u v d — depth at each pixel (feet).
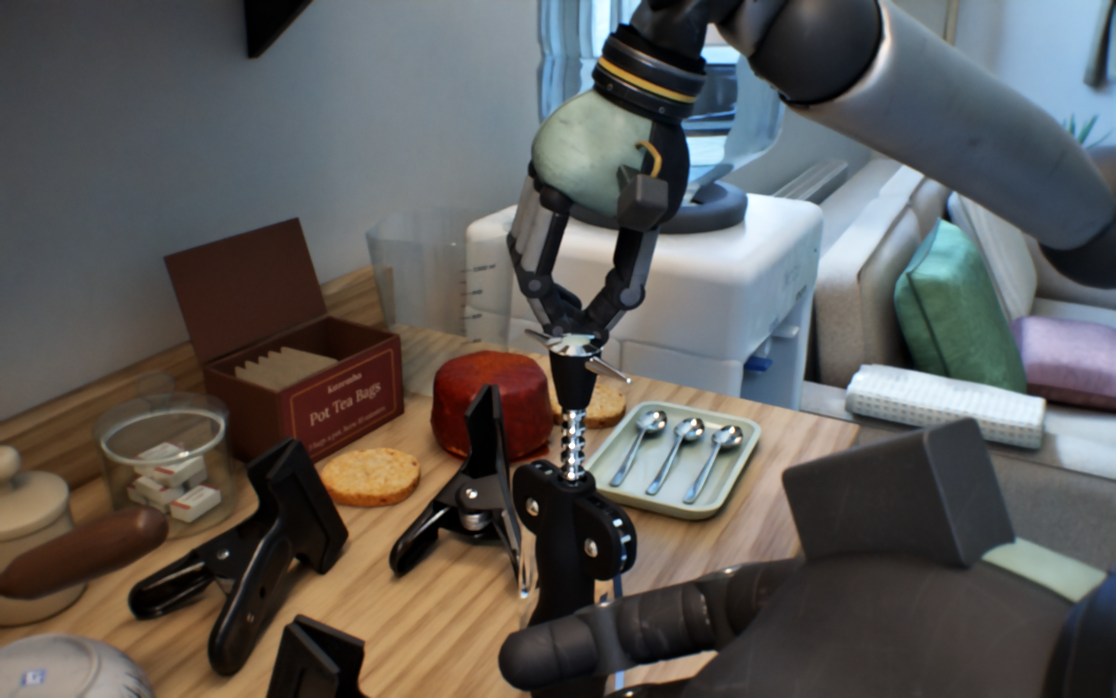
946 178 1.852
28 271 2.066
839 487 0.488
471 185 3.627
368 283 3.041
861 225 5.745
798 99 1.706
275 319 2.467
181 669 1.629
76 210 2.146
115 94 2.175
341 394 2.339
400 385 2.532
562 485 1.423
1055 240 1.991
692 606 0.737
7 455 1.677
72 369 2.219
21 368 2.095
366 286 3.035
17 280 2.045
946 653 0.401
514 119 3.812
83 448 2.187
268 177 2.676
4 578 1.275
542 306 1.793
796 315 3.804
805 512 0.510
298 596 1.832
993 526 0.451
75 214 2.145
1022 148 1.795
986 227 7.100
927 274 4.875
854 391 4.635
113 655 1.483
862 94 1.658
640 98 1.630
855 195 7.086
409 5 3.079
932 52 1.673
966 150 1.769
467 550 1.989
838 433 2.503
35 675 1.408
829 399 4.849
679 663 1.674
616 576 1.410
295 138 2.740
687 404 2.654
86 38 2.075
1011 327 6.951
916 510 0.451
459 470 1.989
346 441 2.392
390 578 1.893
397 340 2.480
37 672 1.414
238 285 2.381
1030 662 0.382
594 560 1.404
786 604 0.481
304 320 2.545
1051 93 10.057
